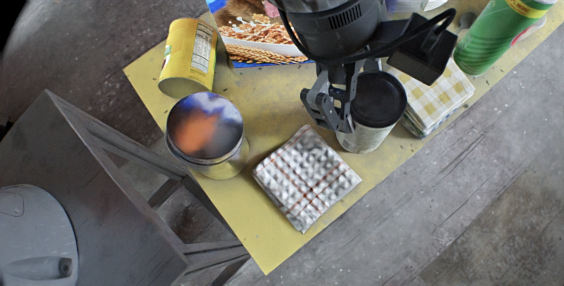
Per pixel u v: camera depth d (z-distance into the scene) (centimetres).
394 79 33.9
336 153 42.2
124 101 120.6
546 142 118.2
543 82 124.9
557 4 50.9
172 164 89.1
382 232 109.3
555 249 107.8
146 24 129.8
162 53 46.9
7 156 40.3
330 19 20.1
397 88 33.6
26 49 128.0
